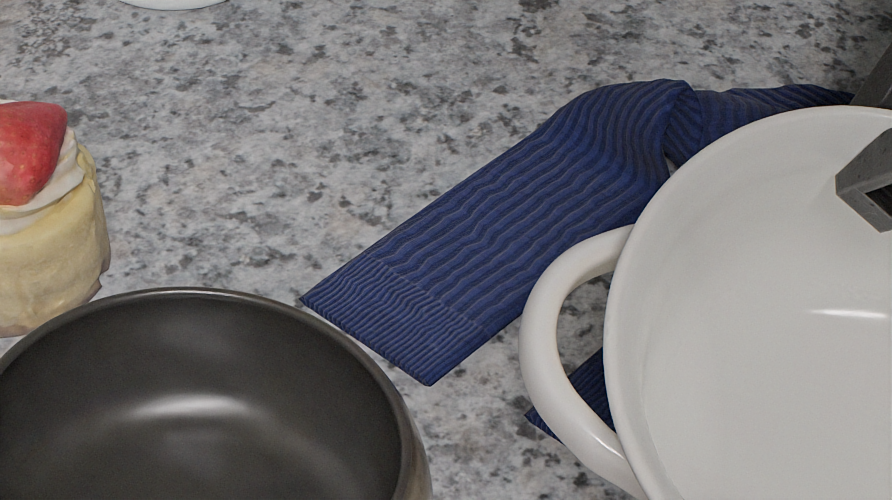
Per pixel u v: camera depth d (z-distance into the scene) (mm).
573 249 503
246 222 689
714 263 526
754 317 539
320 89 741
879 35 769
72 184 637
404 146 717
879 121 480
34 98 740
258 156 714
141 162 713
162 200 698
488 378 634
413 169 707
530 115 729
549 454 611
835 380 532
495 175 698
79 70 752
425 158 712
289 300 661
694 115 673
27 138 621
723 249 522
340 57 755
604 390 623
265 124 727
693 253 508
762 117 691
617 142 692
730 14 777
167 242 682
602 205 687
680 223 488
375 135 721
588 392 623
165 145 719
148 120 730
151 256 677
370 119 728
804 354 535
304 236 683
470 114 730
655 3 782
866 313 534
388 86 742
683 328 533
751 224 516
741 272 534
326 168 708
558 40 763
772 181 498
